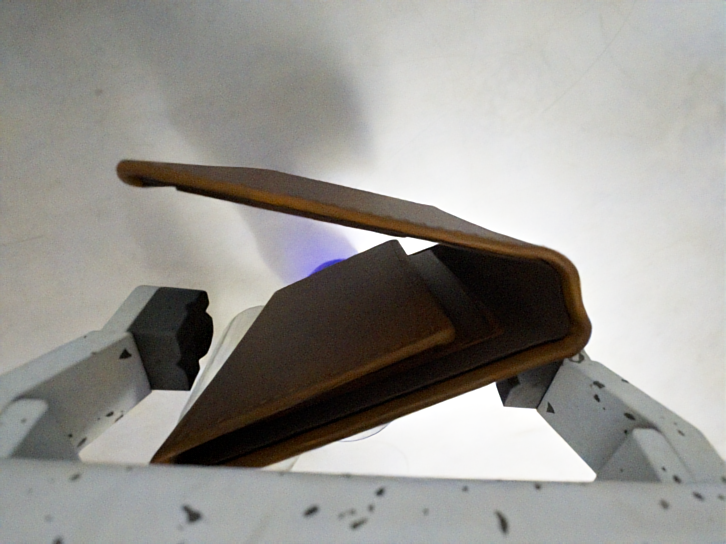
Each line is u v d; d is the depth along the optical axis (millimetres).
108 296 247
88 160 218
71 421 69
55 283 241
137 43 201
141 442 289
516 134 237
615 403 72
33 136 211
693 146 251
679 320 300
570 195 255
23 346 253
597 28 221
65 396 66
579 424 80
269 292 257
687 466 61
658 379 319
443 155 237
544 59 224
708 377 324
